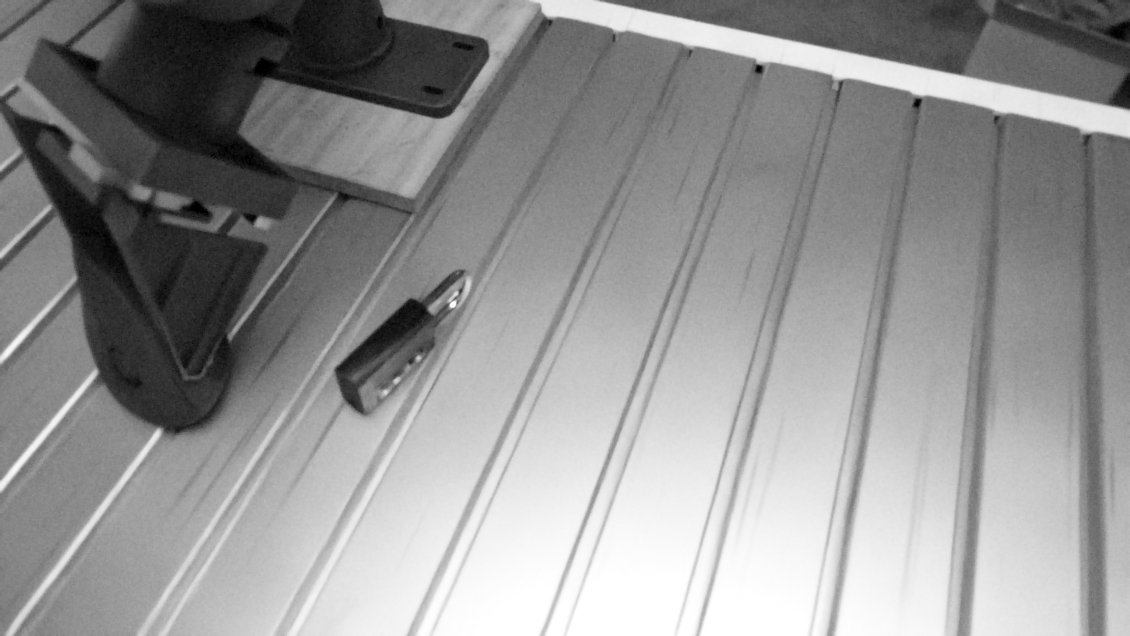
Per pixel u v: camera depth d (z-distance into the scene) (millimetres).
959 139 507
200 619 339
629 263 451
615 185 487
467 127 507
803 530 359
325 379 422
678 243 459
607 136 512
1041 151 500
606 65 555
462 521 365
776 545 355
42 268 453
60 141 309
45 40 327
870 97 531
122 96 305
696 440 386
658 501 368
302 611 353
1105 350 413
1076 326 422
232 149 340
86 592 347
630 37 573
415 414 409
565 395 401
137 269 302
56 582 354
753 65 554
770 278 443
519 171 494
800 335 421
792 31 1959
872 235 461
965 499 379
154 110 307
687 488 371
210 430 392
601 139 511
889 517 362
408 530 361
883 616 337
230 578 350
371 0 492
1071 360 410
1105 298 433
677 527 361
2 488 377
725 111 525
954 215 469
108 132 297
